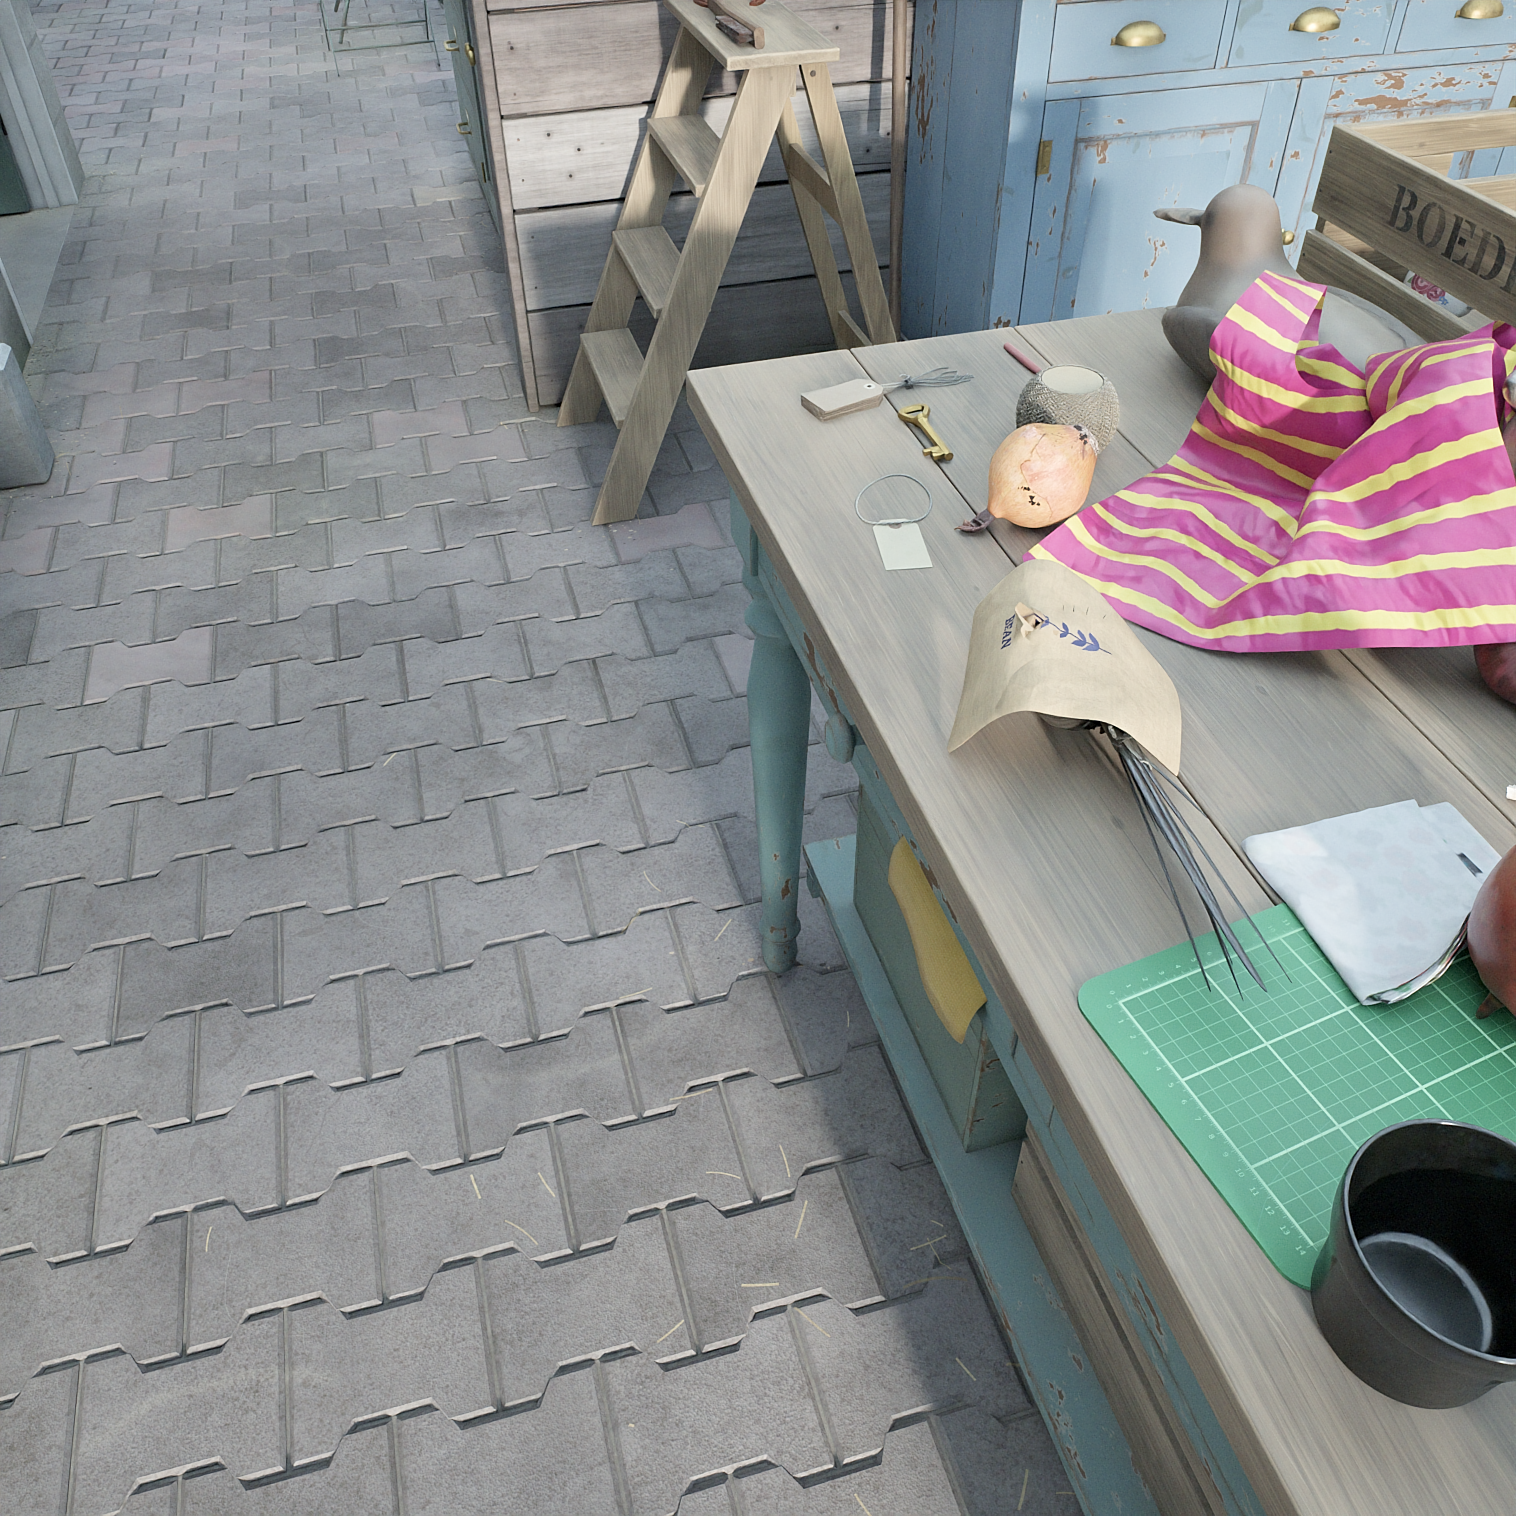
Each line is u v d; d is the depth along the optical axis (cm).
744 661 212.2
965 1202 122.8
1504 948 59.1
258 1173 144.7
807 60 198.7
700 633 218.0
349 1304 133.4
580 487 254.0
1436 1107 59.9
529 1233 139.1
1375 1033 63.0
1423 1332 45.2
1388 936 66.9
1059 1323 114.1
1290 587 83.7
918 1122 130.5
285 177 390.6
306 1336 131.0
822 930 170.0
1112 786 76.5
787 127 242.0
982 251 236.9
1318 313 100.8
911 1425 124.1
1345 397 92.8
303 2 560.2
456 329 308.1
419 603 225.3
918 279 268.8
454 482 255.4
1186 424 108.9
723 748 196.5
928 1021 130.1
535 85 235.6
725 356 280.7
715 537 239.9
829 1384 127.1
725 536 240.4
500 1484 120.5
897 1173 143.9
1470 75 234.5
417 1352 129.7
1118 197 231.3
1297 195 240.8
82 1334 131.2
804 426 109.3
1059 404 100.1
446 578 231.0
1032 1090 76.9
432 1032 158.6
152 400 283.2
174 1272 136.1
